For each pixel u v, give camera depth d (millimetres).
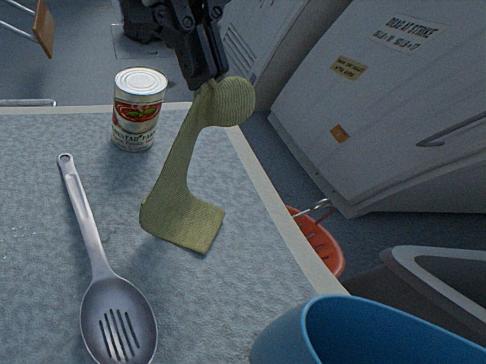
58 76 1805
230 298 329
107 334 302
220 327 311
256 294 333
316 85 1191
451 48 927
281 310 323
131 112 419
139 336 295
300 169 1288
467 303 712
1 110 560
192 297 330
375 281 820
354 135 1056
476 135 878
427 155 925
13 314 319
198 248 360
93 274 317
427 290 731
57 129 522
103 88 1719
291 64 1363
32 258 361
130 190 430
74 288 336
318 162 1172
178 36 229
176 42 236
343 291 342
